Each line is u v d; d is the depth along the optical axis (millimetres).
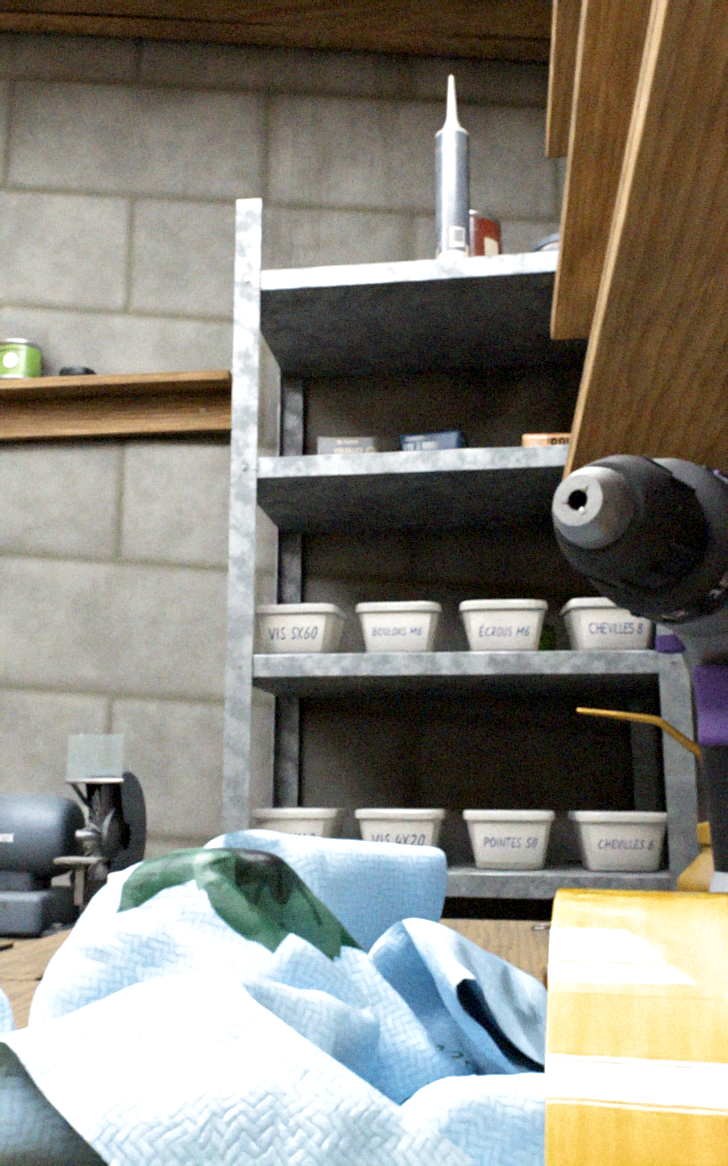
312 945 347
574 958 181
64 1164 255
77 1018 252
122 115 2024
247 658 1432
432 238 1888
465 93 1931
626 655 1367
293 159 1956
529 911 1655
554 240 1611
